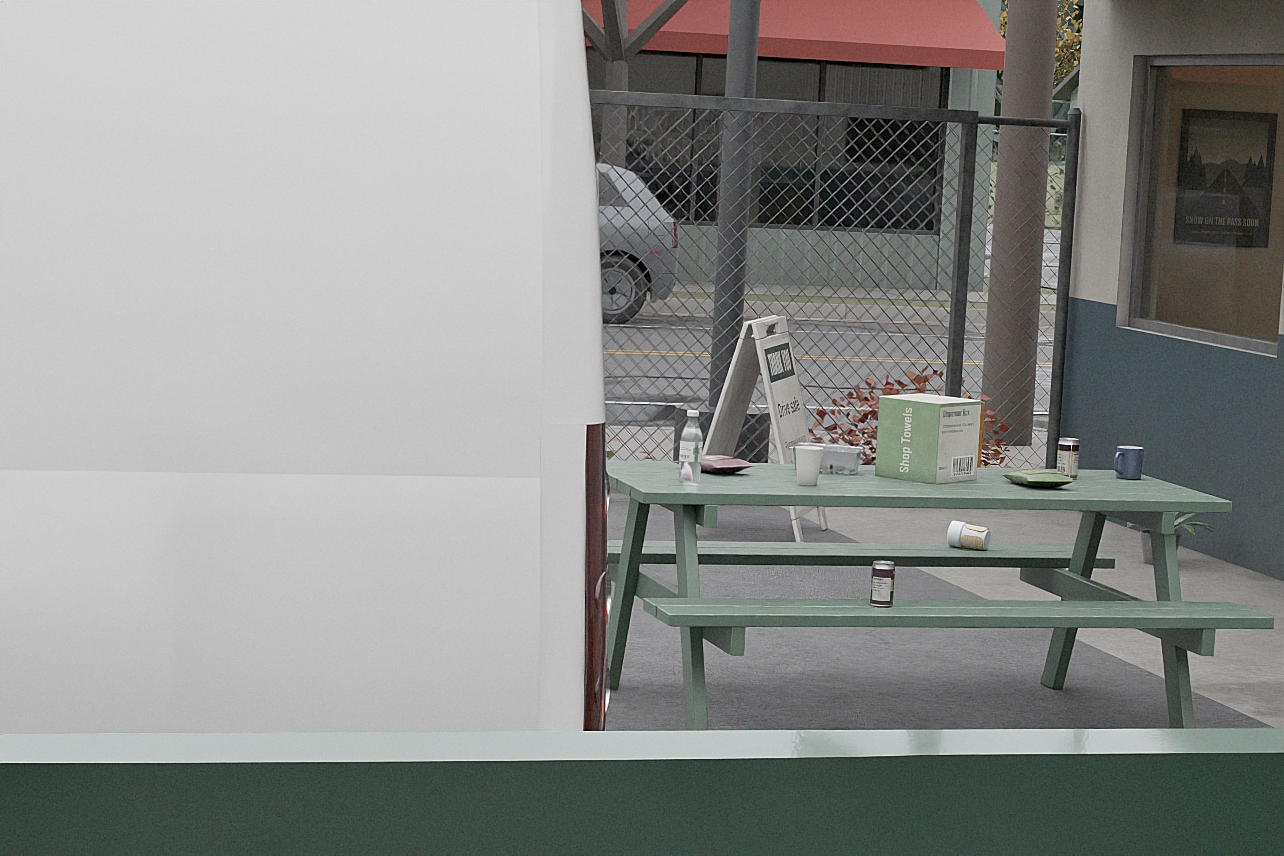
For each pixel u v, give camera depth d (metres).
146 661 4.276
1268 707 9.539
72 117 4.303
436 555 4.403
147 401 4.297
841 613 8.261
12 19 4.304
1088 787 2.846
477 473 4.433
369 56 4.446
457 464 4.424
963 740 2.845
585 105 4.555
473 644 4.408
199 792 2.626
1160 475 13.460
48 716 4.240
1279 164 14.528
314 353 4.366
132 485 4.286
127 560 4.271
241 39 4.395
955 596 11.481
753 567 11.956
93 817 2.608
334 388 4.374
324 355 4.370
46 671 4.234
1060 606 8.585
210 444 4.321
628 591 9.096
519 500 4.447
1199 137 14.396
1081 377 14.310
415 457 4.406
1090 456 14.191
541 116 4.510
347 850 2.677
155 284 4.307
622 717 8.849
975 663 10.056
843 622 8.243
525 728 4.442
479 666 4.414
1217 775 2.878
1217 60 13.147
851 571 11.986
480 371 4.436
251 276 4.348
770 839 2.778
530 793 2.706
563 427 4.471
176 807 2.625
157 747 2.643
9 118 4.277
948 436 8.932
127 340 4.290
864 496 8.553
